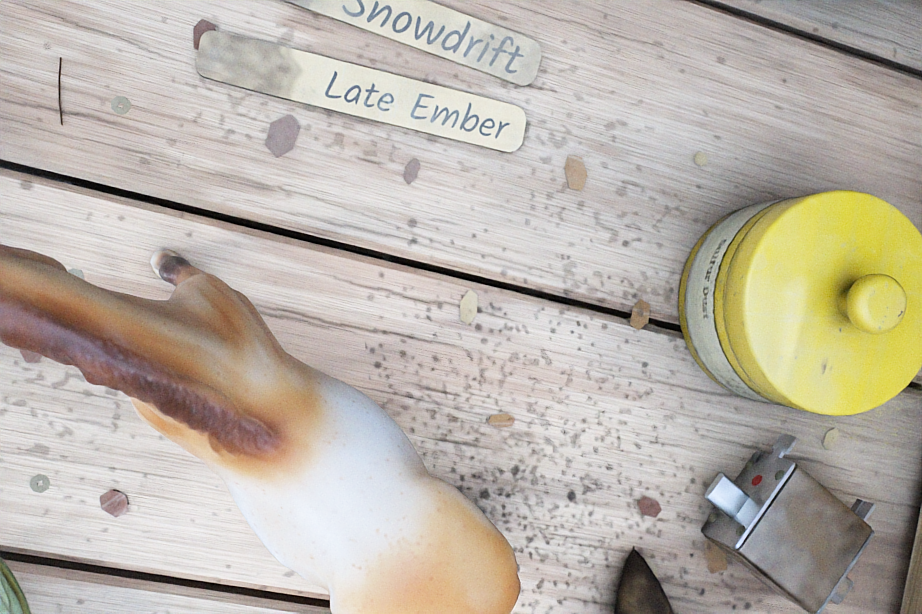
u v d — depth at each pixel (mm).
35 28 335
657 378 396
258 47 350
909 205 422
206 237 351
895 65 426
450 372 375
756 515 377
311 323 361
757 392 371
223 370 228
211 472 354
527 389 382
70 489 342
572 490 388
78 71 338
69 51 337
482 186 375
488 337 378
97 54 340
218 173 351
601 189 387
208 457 234
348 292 364
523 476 383
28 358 337
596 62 385
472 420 377
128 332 208
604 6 385
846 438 418
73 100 338
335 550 243
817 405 352
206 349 227
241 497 252
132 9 342
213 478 354
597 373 389
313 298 361
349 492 243
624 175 389
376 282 366
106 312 206
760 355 346
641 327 392
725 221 387
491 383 379
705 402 401
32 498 340
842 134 413
